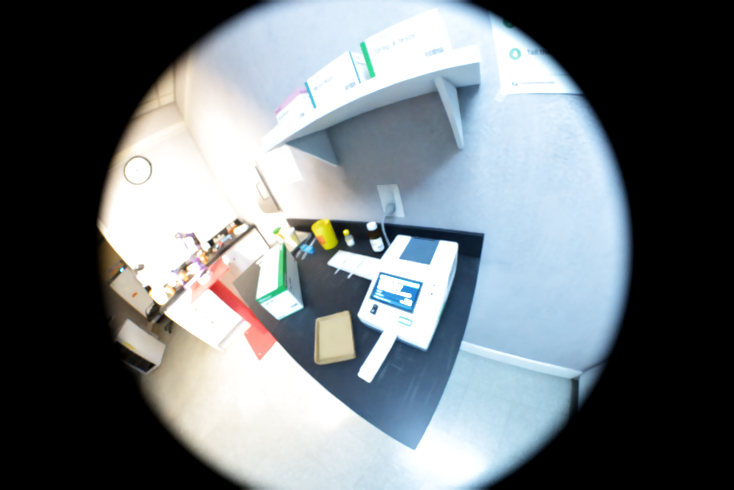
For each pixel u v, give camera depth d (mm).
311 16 242
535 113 203
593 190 199
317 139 493
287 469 605
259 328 1540
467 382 825
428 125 353
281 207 1079
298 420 886
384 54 188
